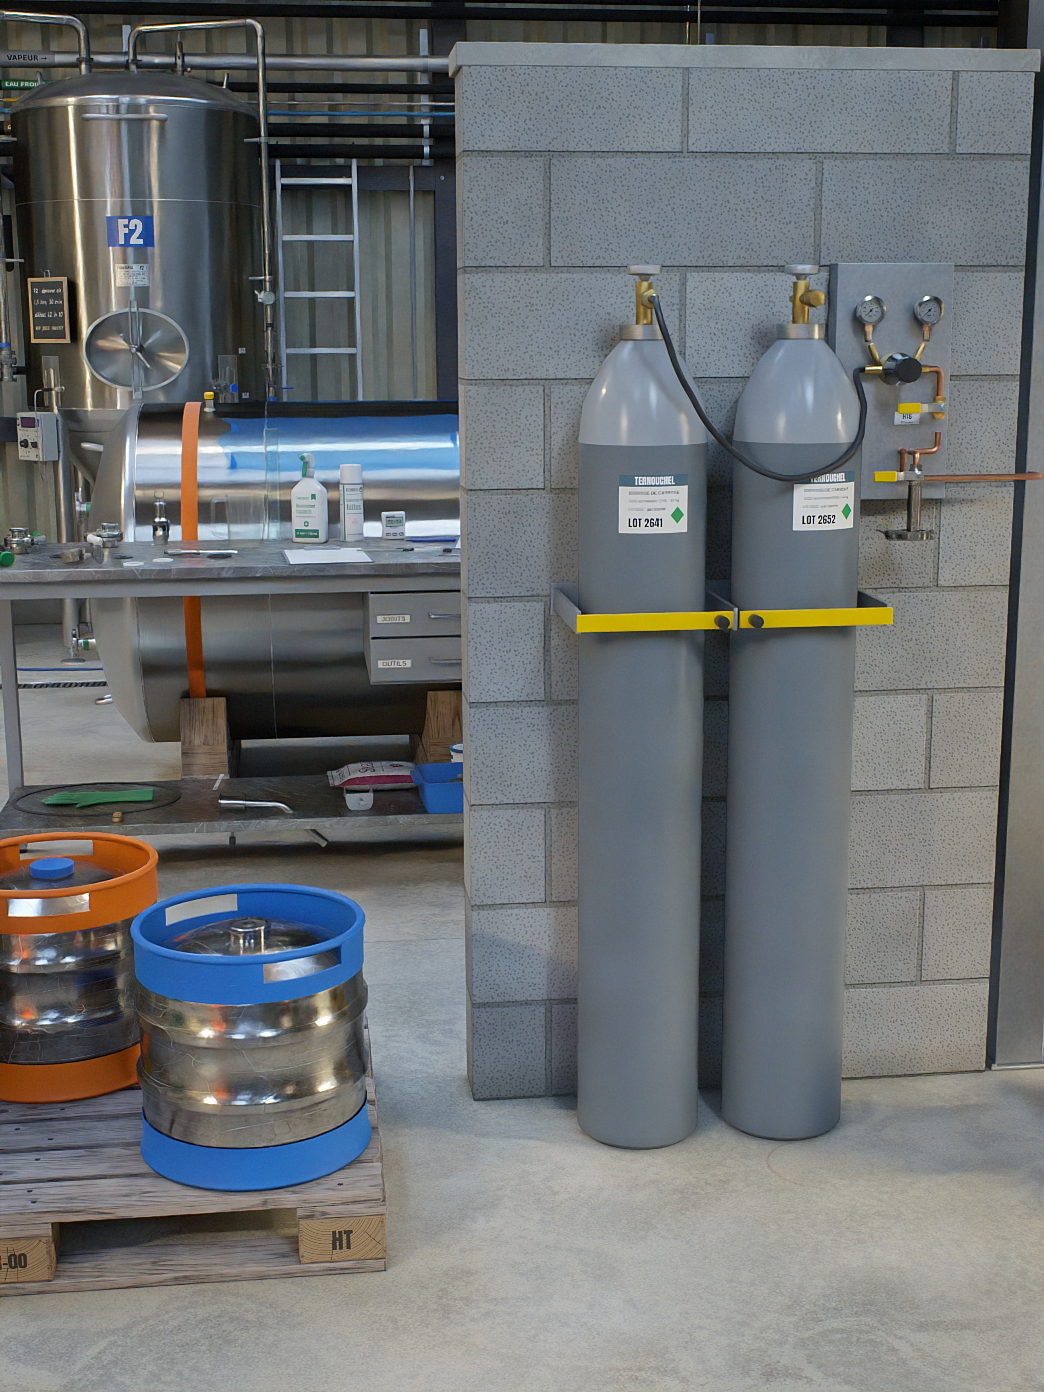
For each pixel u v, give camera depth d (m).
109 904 3.187
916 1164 3.268
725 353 3.307
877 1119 3.454
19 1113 3.167
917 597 3.446
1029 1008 3.671
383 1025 3.933
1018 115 3.285
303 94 9.078
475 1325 2.750
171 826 4.808
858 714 3.479
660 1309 2.791
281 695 5.538
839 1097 3.409
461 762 5.085
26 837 3.463
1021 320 3.362
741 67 3.208
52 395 7.969
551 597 3.353
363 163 9.146
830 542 3.135
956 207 3.305
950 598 3.454
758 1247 2.977
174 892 4.868
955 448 3.396
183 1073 2.857
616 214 3.233
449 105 8.951
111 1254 2.923
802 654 3.165
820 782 3.220
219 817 4.864
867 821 3.525
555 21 9.121
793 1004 3.297
